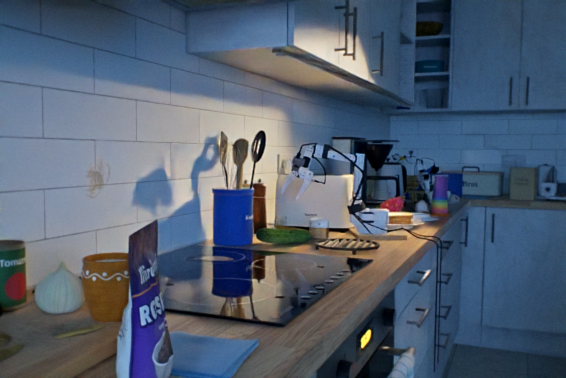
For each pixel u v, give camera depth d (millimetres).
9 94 1055
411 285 1782
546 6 3450
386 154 2536
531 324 3359
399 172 2900
